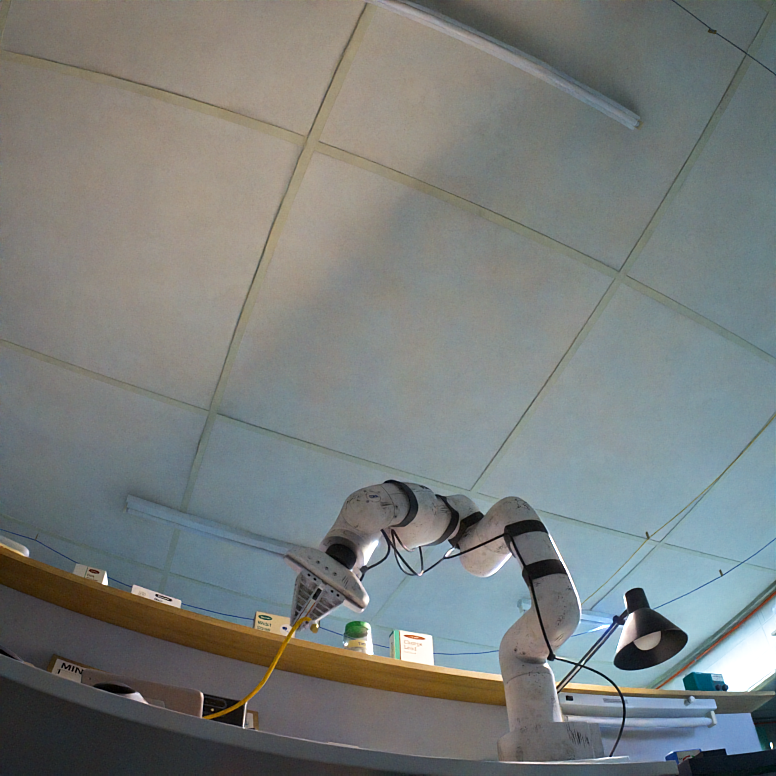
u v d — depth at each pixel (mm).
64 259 2172
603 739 1462
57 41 1681
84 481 2862
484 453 2772
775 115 1844
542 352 2463
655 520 3094
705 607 3674
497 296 2315
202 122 1903
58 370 2472
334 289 2290
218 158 1982
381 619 3538
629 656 1121
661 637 1118
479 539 1057
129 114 1866
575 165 2010
